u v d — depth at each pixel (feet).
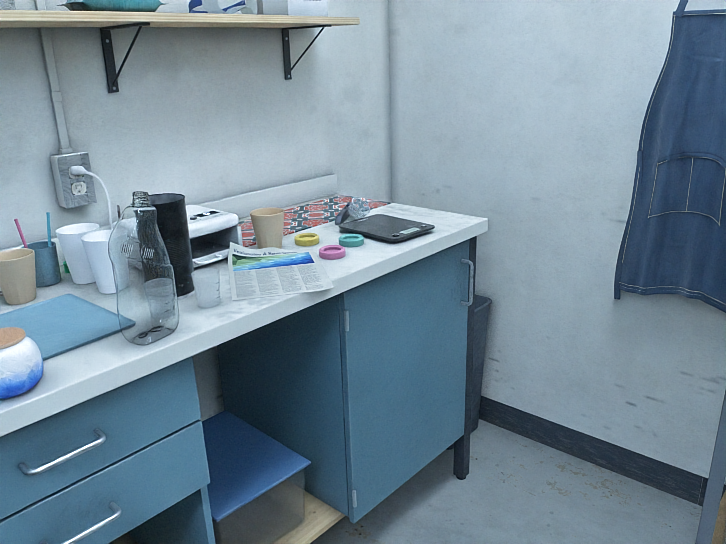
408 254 5.024
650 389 6.361
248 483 4.922
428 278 5.496
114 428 3.431
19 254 4.218
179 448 3.798
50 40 4.521
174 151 5.525
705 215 5.349
